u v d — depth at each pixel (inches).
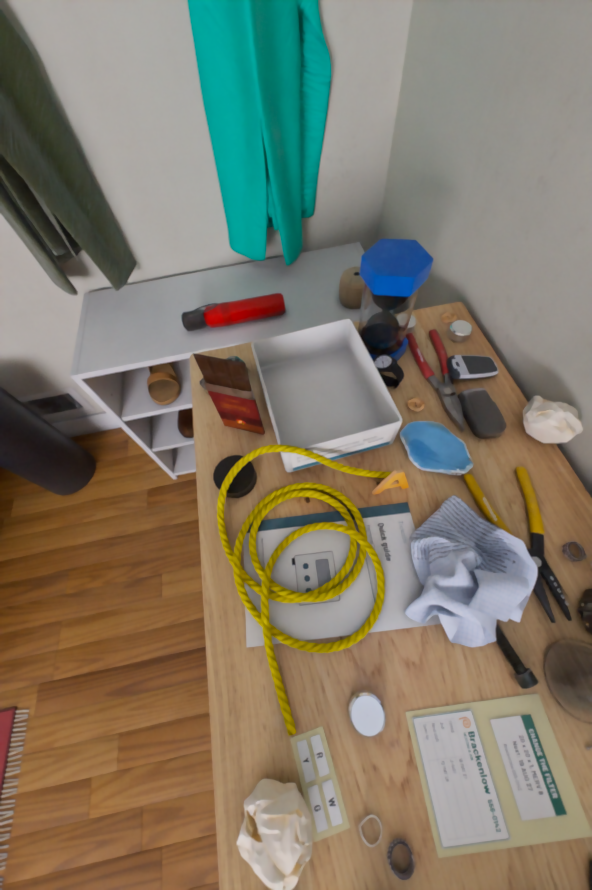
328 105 27.09
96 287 36.17
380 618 14.51
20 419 39.95
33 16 20.84
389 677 13.57
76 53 22.40
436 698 13.14
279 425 19.51
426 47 22.82
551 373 18.13
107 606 43.69
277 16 20.27
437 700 13.11
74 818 34.27
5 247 31.29
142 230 32.28
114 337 32.21
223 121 24.87
